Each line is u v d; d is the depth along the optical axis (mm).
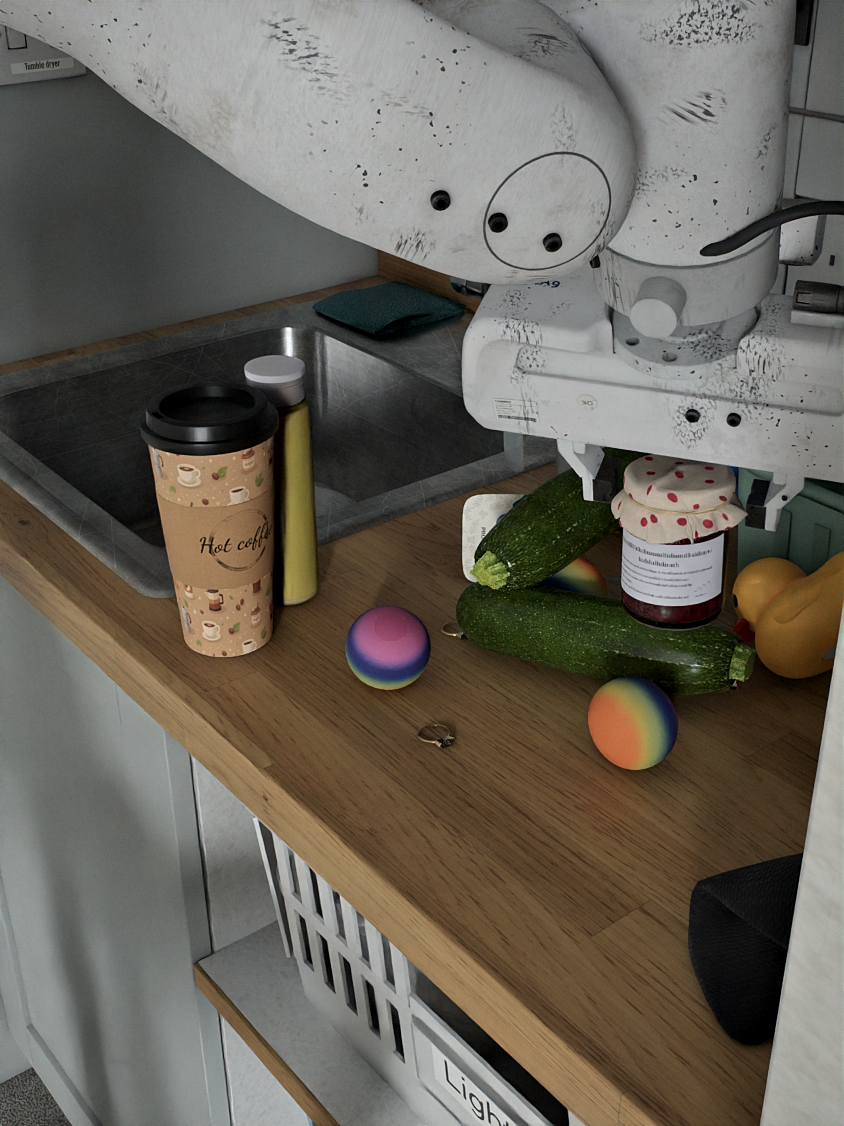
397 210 425
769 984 611
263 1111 1156
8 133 1256
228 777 808
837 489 984
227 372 1410
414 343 1373
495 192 425
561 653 830
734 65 467
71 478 1338
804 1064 276
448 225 431
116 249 1366
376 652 814
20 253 1306
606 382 608
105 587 952
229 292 1466
